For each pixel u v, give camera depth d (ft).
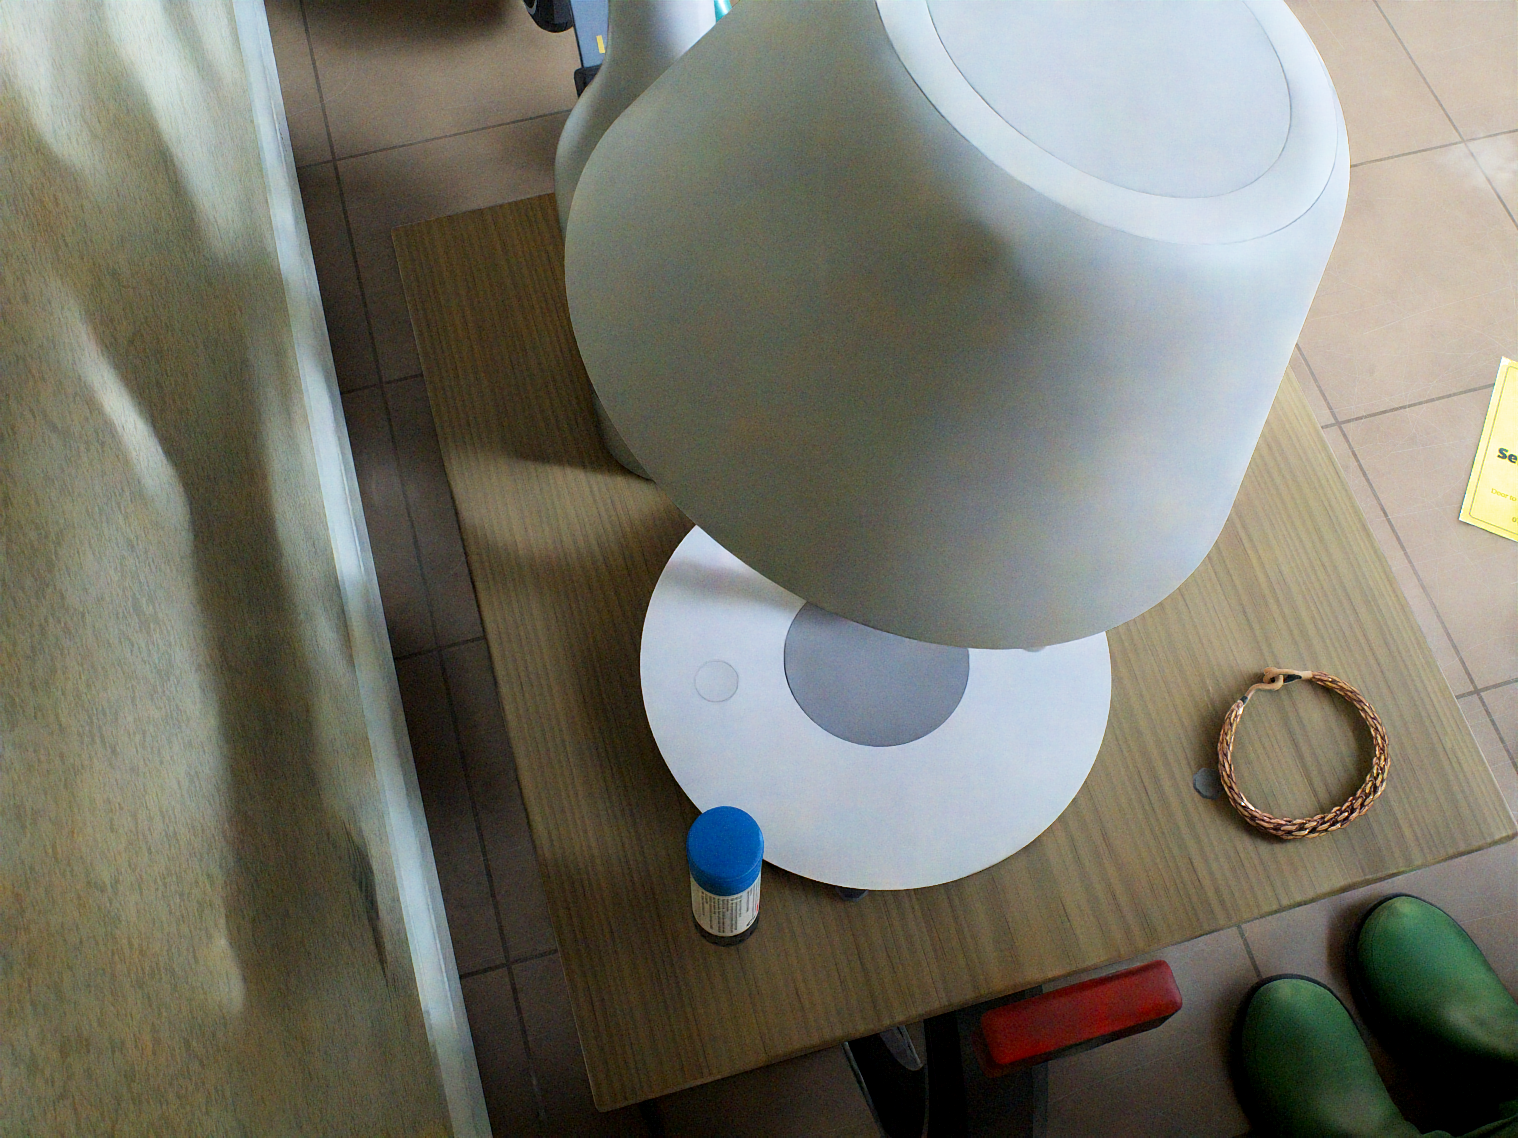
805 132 1.145
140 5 3.453
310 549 4.108
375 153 5.836
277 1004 2.398
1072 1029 2.090
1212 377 1.191
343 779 3.676
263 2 6.159
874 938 2.071
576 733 2.185
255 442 3.610
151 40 3.494
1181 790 2.165
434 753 4.795
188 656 2.394
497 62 6.043
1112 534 1.277
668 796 2.149
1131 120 1.154
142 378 2.553
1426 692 2.233
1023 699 2.161
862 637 2.193
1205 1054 4.422
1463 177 5.854
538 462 2.366
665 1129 4.317
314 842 3.080
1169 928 2.083
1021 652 2.191
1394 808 2.159
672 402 1.273
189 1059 1.857
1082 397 1.163
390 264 5.609
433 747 4.803
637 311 1.285
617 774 2.161
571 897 2.087
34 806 1.549
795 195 1.157
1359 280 5.632
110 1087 1.559
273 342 4.398
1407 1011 4.330
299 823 2.971
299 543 3.928
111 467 2.203
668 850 2.117
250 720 2.750
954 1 1.153
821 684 2.161
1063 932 2.079
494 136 5.878
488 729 4.832
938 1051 2.701
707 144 1.229
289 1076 2.352
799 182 1.153
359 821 3.762
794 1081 4.378
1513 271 5.661
